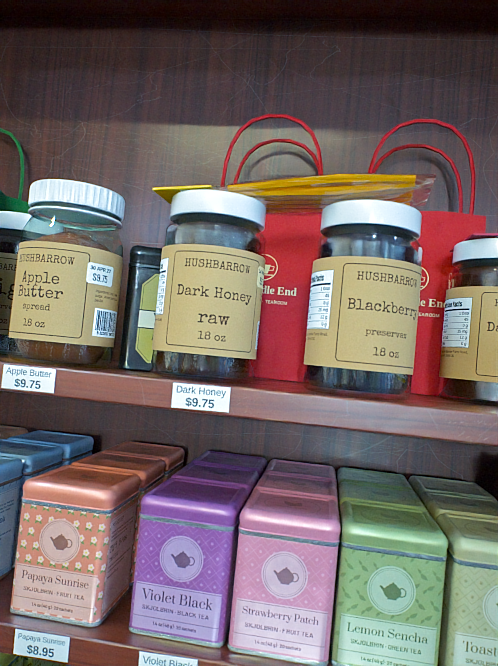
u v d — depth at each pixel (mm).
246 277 385
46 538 389
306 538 365
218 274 376
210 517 375
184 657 358
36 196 404
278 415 358
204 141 636
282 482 470
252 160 627
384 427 348
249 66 634
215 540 374
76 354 403
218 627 371
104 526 385
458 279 457
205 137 637
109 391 375
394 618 357
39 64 670
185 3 620
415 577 356
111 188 649
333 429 599
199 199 382
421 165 601
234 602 371
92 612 382
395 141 606
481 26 600
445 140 599
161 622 377
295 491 439
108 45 659
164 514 380
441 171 598
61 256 392
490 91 595
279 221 539
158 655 360
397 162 605
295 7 608
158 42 651
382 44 614
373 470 591
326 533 363
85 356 408
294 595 364
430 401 410
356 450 594
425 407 346
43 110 666
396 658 355
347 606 361
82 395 377
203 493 408
